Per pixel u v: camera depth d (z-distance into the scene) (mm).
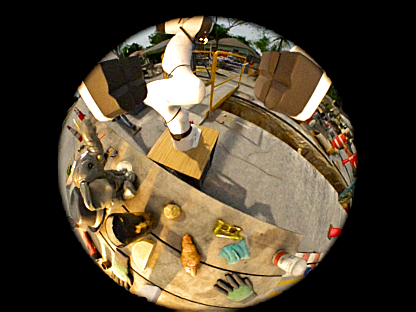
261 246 222
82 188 90
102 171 152
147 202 270
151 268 163
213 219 266
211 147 566
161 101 253
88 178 109
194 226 253
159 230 236
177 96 241
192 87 224
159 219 252
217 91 2059
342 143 1438
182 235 237
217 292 132
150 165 327
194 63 2094
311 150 1884
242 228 254
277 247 212
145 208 261
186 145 514
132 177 273
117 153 339
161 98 241
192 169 500
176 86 217
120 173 260
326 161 1658
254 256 205
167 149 543
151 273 151
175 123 356
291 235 228
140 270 147
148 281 128
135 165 322
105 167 303
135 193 256
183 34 115
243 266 189
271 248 214
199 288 141
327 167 1694
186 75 206
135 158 335
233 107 2545
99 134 394
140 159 335
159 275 153
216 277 170
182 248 197
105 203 148
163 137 581
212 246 227
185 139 473
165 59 172
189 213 270
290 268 98
